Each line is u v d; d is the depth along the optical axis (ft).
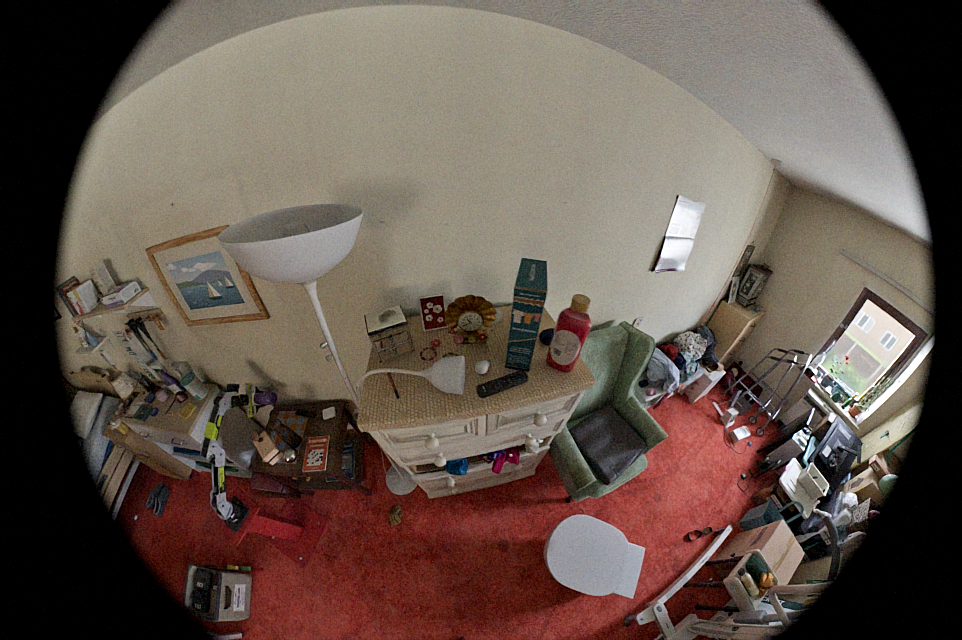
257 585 1.410
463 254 2.862
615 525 3.420
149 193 1.001
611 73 1.904
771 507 2.276
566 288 3.662
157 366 1.776
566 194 2.733
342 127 1.686
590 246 3.304
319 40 1.115
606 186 2.789
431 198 2.366
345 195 2.070
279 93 1.264
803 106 0.929
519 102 1.980
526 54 1.680
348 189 2.047
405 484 4.088
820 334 3.527
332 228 1.070
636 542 3.026
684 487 3.835
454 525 3.527
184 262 1.617
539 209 2.769
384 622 1.718
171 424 1.693
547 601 2.278
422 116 1.856
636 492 3.978
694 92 2.044
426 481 3.230
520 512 3.820
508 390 2.188
